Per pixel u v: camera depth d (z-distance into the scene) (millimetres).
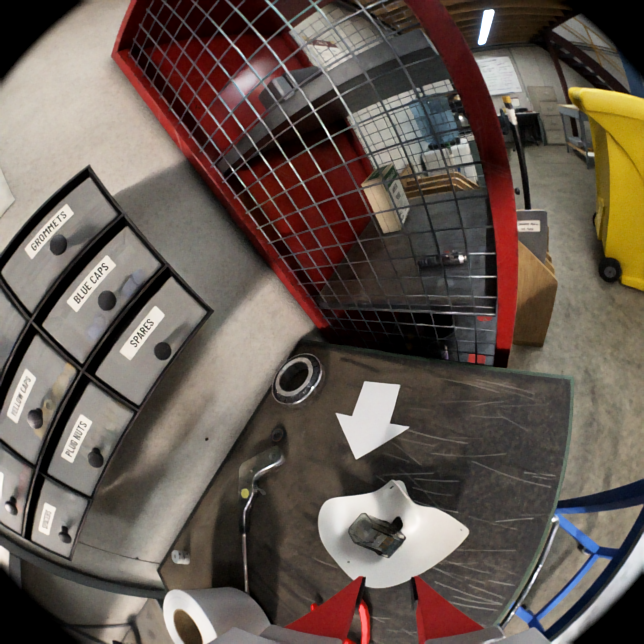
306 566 226
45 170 144
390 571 172
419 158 1290
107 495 249
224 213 431
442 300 398
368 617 134
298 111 231
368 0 593
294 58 456
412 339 746
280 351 571
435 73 252
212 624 105
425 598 56
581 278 1018
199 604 131
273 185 490
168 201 342
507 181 163
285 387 491
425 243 541
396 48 120
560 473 154
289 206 532
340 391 432
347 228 705
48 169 148
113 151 236
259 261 508
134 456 310
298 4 236
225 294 455
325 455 355
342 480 311
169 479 358
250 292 498
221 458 454
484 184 1641
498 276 254
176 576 249
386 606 144
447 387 330
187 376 402
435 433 293
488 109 119
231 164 352
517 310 947
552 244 1329
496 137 136
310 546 250
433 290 426
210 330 435
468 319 802
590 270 988
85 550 158
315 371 460
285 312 575
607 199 633
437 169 207
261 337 528
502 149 141
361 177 750
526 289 835
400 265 532
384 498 257
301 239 570
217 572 248
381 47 125
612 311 750
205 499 386
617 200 505
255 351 518
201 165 341
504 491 188
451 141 1086
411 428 317
